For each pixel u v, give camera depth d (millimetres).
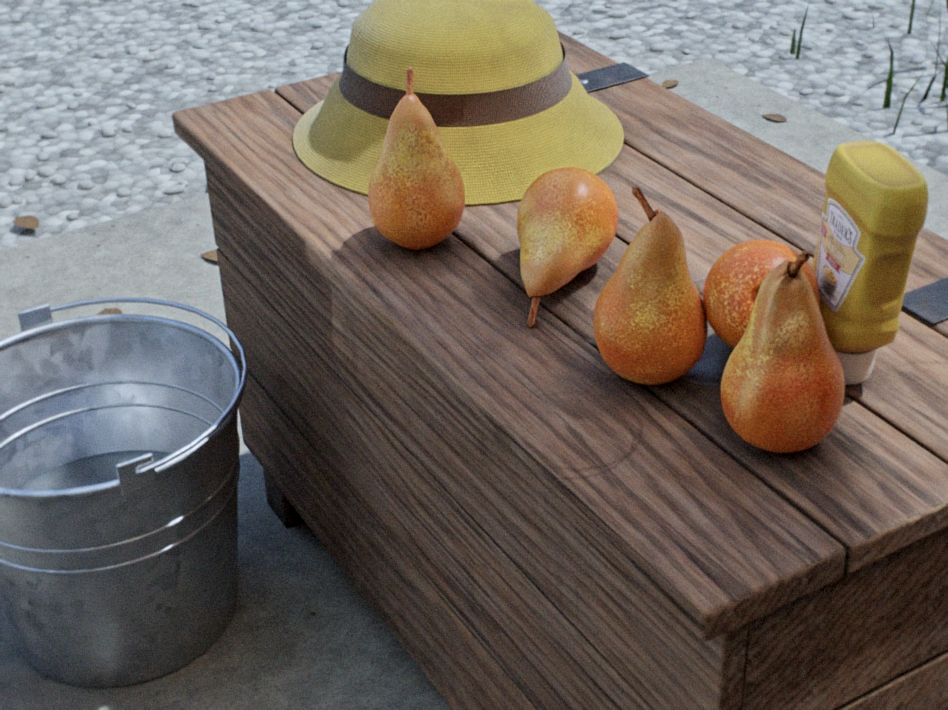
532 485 951
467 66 1157
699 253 1087
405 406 1104
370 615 1381
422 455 1104
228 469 1275
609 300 914
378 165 1076
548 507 940
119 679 1303
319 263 1112
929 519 836
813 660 855
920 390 931
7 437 1369
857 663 882
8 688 1315
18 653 1352
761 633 814
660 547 811
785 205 1147
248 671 1324
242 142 1274
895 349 971
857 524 823
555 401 932
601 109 1282
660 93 1337
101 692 1307
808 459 874
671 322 900
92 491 1156
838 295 904
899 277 885
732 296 891
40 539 1191
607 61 1405
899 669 911
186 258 1971
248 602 1400
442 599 1161
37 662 1317
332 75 1395
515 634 1050
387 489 1193
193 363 1371
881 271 878
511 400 934
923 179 859
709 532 821
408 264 1085
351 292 1072
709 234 1111
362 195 1182
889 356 964
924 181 857
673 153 1231
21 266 1966
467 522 1066
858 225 871
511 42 1169
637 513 836
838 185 882
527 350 983
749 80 2425
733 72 2456
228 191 1323
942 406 916
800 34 2503
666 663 864
